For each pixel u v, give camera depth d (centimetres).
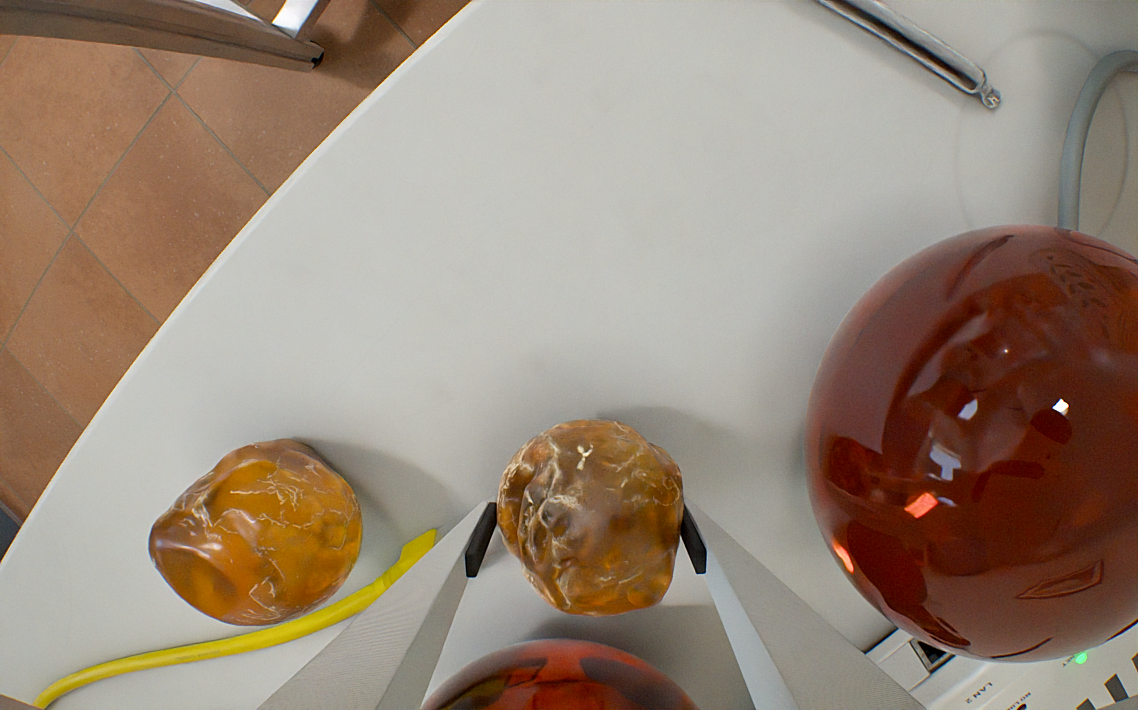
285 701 6.0
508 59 12.2
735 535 16.8
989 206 13.8
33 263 84.9
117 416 14.5
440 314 14.1
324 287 13.7
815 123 12.9
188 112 79.3
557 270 13.9
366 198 13.0
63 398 93.8
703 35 12.2
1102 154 13.4
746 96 12.7
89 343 90.6
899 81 12.6
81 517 15.6
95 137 79.0
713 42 12.2
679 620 17.9
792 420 15.6
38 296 86.9
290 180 12.8
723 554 10.7
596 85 12.5
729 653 18.6
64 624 17.2
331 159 12.7
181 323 13.7
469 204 13.2
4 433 95.6
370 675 6.8
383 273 13.6
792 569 17.5
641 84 12.5
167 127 79.8
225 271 13.4
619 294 14.1
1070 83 12.7
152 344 13.9
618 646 18.2
